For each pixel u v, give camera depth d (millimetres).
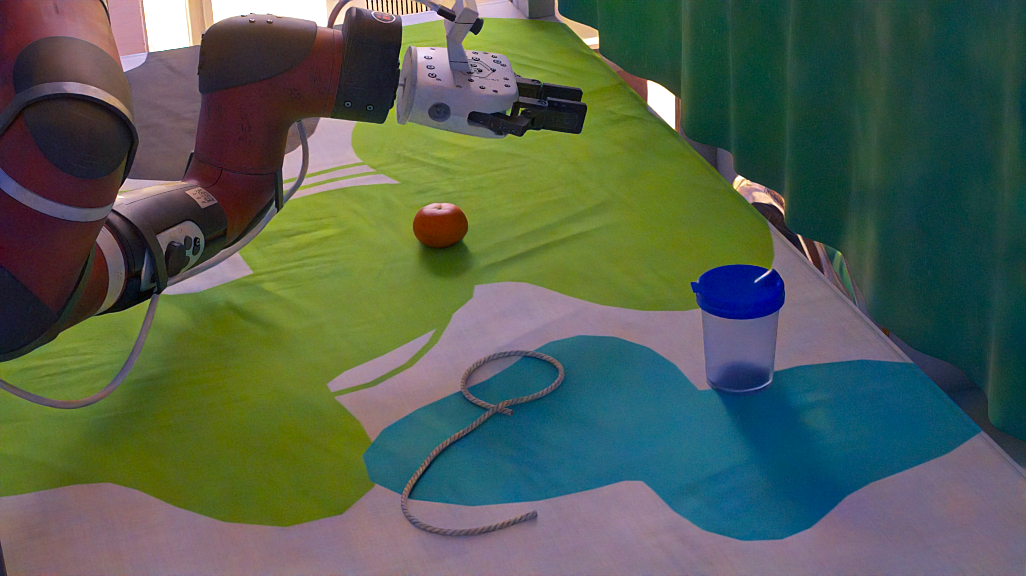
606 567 1618
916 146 1825
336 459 1769
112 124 1623
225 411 1846
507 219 2164
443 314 1988
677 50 2402
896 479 1710
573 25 4353
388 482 1735
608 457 1756
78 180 1606
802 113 2053
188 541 1670
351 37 1986
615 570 1614
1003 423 1764
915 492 1692
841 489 1700
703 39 2259
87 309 1762
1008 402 1753
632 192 2210
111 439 1812
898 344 2392
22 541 1679
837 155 2035
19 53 1643
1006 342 1736
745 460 1744
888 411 1803
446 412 1830
